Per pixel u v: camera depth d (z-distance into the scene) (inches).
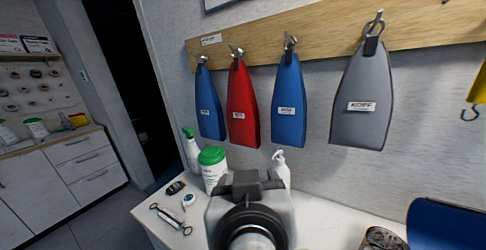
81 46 51.42
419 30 11.61
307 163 21.75
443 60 12.04
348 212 19.89
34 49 54.87
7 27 53.57
